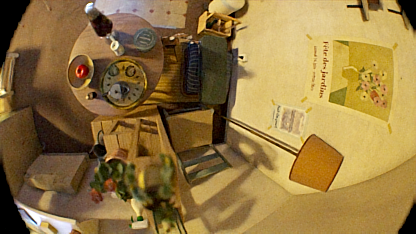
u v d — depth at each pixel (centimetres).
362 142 34.5
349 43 34.2
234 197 73.9
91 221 28.8
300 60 64.7
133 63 58.0
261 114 99.8
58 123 62.2
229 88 125.6
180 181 85.1
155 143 79.7
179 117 96.8
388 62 15.8
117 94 49.7
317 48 52.6
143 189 26.3
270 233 39.2
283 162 81.8
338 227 18.9
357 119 37.6
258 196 74.1
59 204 26.3
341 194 36.2
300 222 36.8
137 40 49.7
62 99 61.6
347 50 36.6
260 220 55.3
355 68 35.1
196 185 83.0
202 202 68.7
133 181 24.2
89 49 42.0
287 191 75.9
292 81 72.5
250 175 96.5
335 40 41.1
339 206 29.4
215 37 92.5
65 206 28.8
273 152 90.3
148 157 35.3
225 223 54.6
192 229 49.5
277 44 77.6
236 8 88.0
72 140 74.1
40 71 36.4
